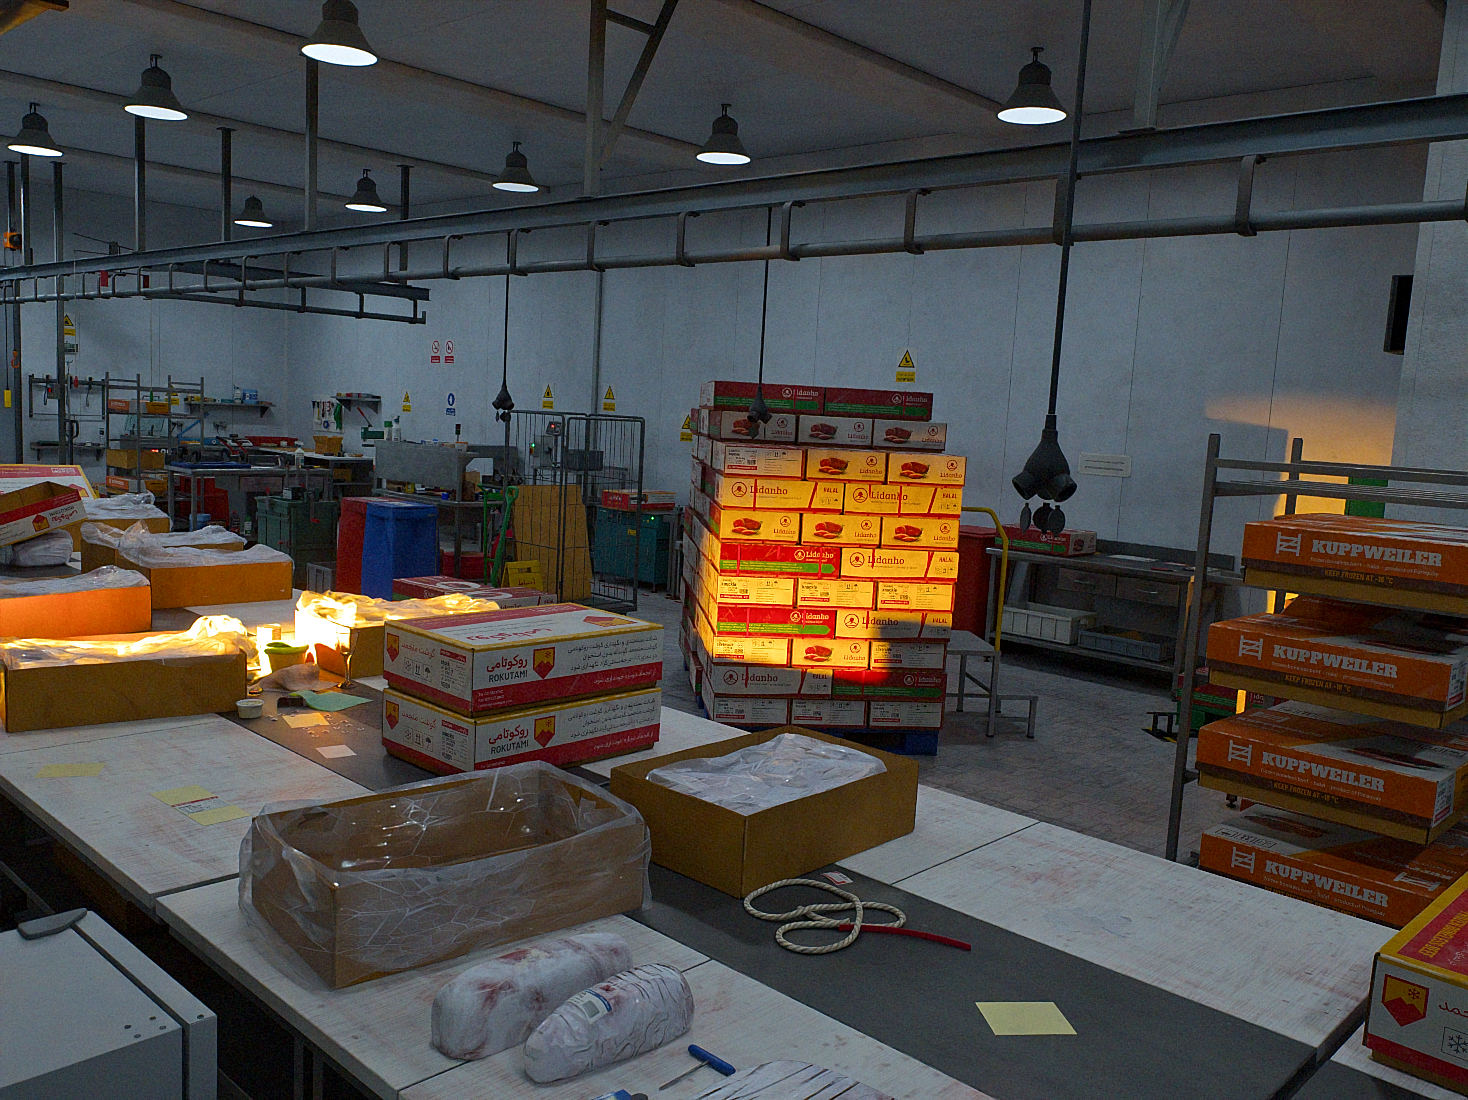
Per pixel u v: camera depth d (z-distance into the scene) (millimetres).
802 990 1939
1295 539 3192
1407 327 4731
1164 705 7853
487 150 11421
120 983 1831
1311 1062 1830
